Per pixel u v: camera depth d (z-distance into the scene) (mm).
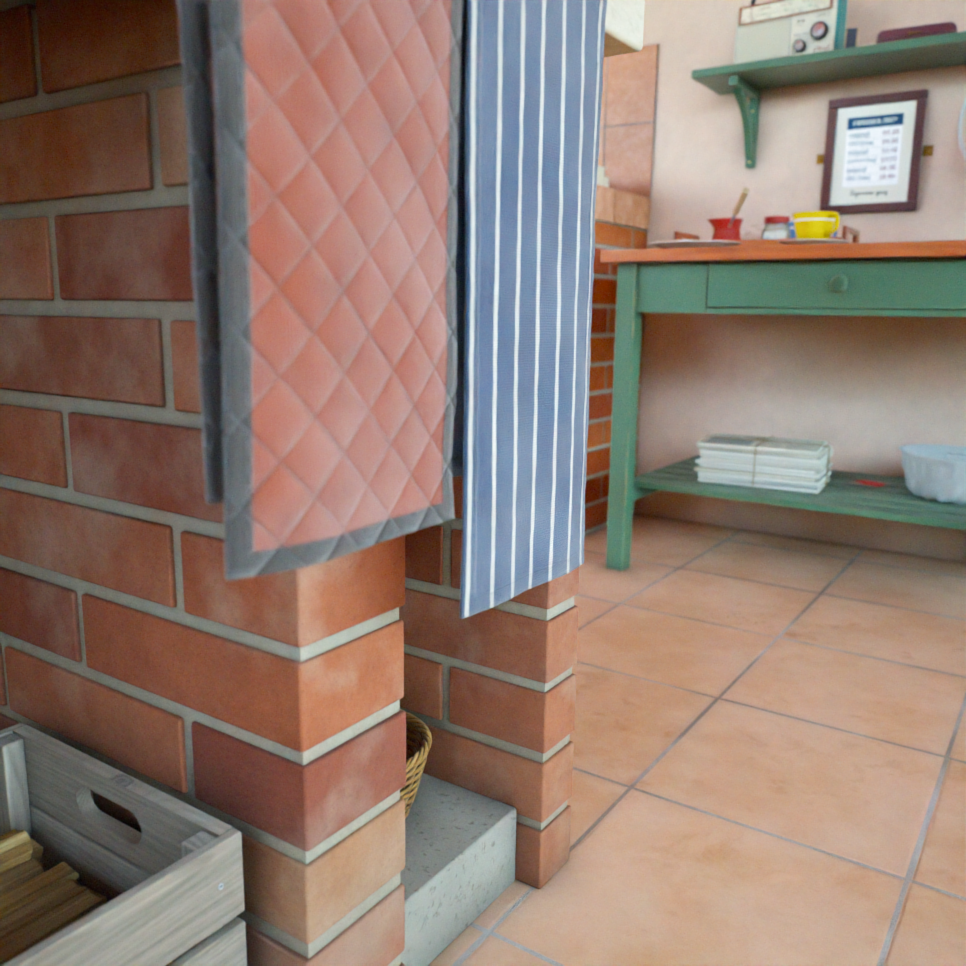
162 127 570
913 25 2040
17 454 731
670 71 2369
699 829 1020
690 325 2443
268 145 383
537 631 861
